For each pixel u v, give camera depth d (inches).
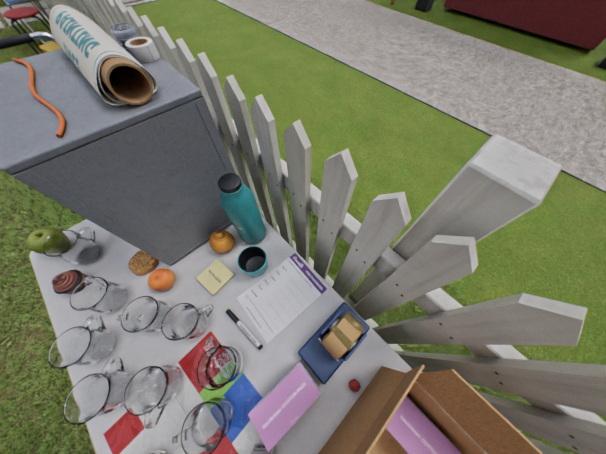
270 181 26.62
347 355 16.91
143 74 12.57
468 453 15.58
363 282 30.26
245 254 23.72
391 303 22.16
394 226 14.18
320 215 21.80
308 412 18.27
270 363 19.97
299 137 16.02
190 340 20.77
